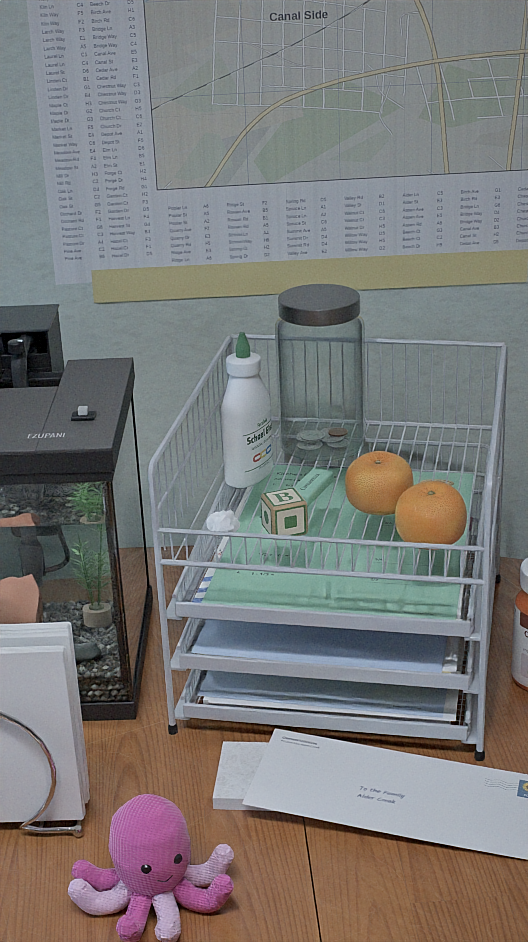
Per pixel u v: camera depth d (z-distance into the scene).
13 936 1.013
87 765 1.194
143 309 1.466
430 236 1.452
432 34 1.362
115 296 1.456
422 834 1.086
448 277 1.471
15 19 1.331
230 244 1.441
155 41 1.348
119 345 1.481
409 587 1.195
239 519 1.321
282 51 1.360
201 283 1.456
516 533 1.613
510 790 1.136
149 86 1.366
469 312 1.492
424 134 1.404
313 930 1.007
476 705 1.221
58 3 1.327
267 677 1.247
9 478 1.147
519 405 1.543
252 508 1.340
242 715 1.207
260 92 1.376
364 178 1.420
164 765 1.190
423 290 1.477
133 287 1.453
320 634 1.220
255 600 1.186
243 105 1.380
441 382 1.525
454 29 1.361
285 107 1.384
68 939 1.008
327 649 1.198
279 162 1.407
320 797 1.123
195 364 1.496
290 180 1.416
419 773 1.153
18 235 1.423
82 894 1.017
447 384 1.526
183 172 1.405
